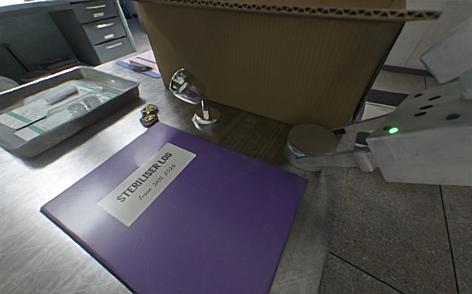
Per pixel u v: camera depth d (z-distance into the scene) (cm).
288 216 23.9
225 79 40.1
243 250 21.2
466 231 110.0
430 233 109.3
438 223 113.1
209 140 36.6
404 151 16.3
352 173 139.3
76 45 226.3
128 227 23.4
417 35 218.1
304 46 28.5
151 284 19.3
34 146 33.7
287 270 21.2
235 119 41.1
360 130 28.5
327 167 31.3
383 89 222.1
